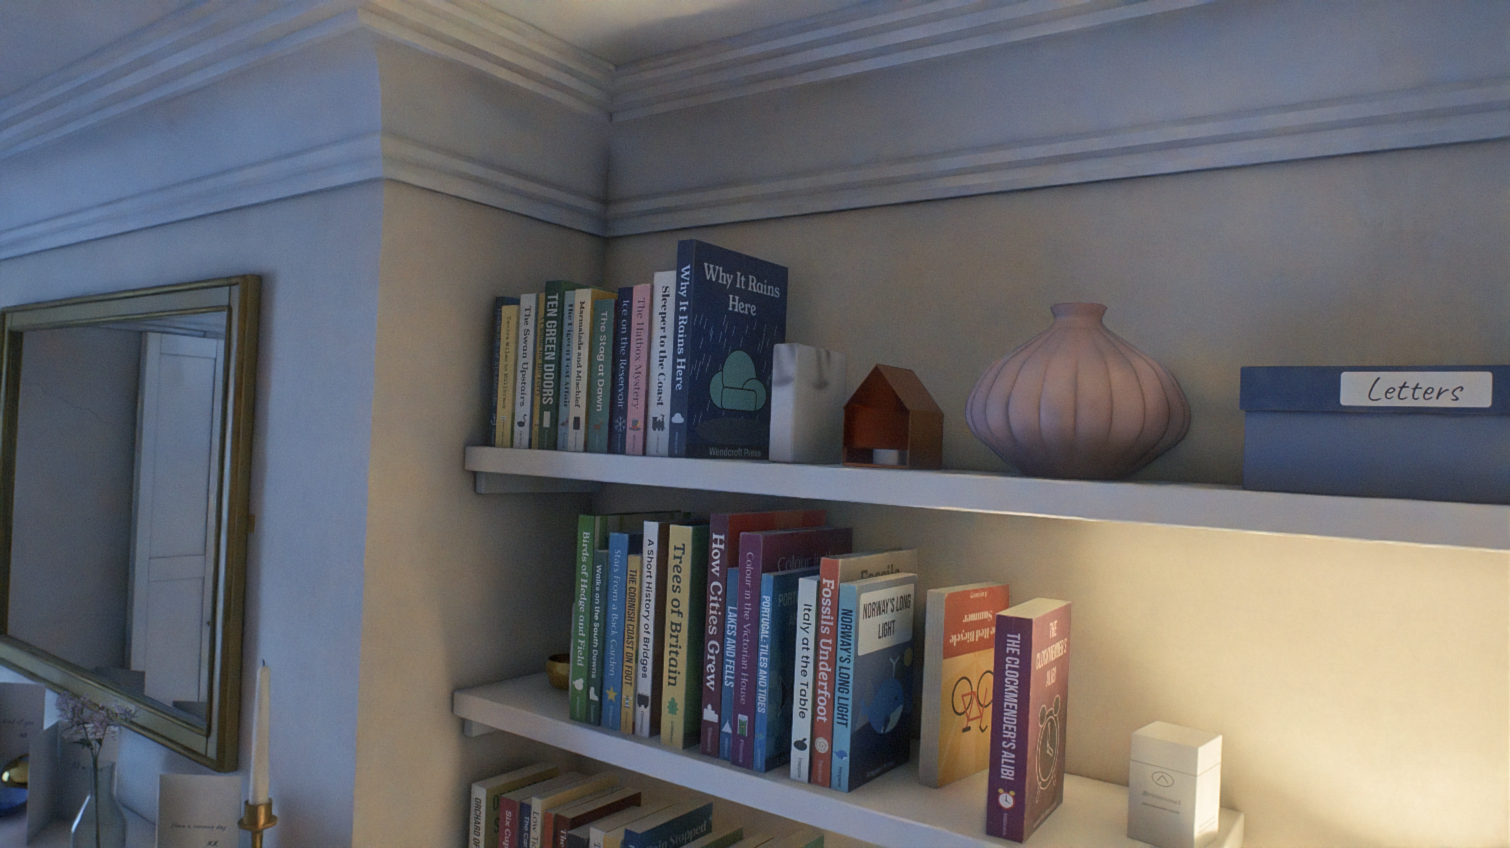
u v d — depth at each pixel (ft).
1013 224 3.691
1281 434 2.544
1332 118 3.012
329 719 3.967
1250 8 2.989
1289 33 3.018
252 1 3.422
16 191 5.881
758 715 3.363
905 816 2.999
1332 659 3.027
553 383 4.022
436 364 4.124
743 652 3.408
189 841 4.157
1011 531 3.645
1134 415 2.789
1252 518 2.460
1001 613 2.891
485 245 4.316
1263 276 3.188
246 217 4.529
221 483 4.419
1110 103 3.394
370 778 3.908
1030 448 2.933
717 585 3.510
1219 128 3.199
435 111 3.946
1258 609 3.155
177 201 4.811
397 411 3.976
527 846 4.017
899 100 3.801
